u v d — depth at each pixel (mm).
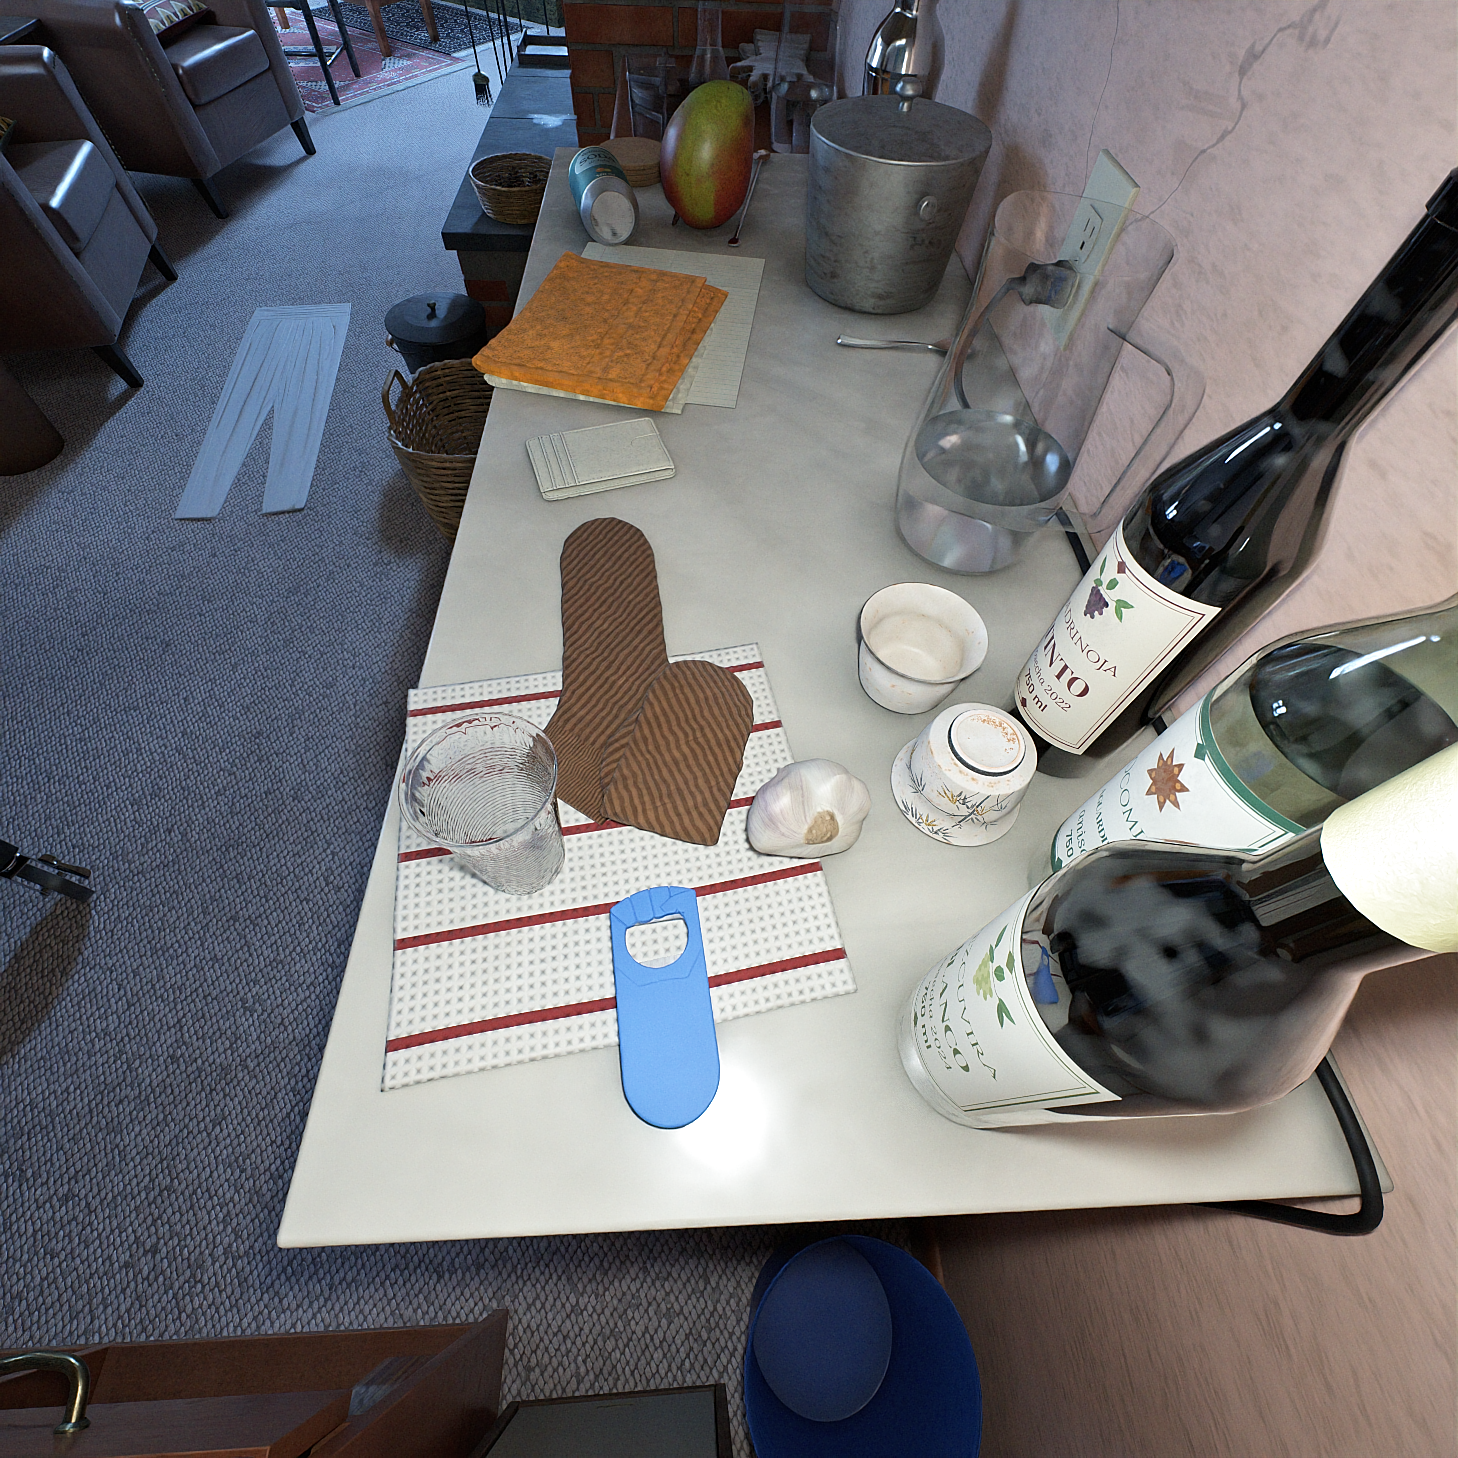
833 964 358
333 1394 552
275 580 1660
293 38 3887
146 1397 815
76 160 1924
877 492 567
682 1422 772
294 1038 1119
